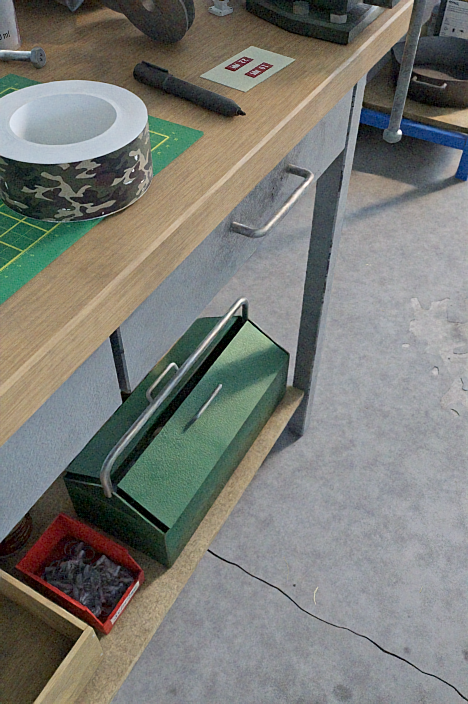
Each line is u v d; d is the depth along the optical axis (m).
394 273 1.803
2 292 0.405
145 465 0.986
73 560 1.035
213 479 1.071
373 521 1.285
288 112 0.575
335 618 1.154
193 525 1.069
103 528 1.083
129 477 0.967
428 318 1.684
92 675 0.938
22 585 0.906
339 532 1.268
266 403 1.191
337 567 1.219
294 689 1.074
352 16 0.683
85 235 0.450
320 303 1.119
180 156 0.522
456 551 1.243
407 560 1.230
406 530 1.272
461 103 2.122
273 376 1.164
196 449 1.035
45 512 1.114
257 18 0.723
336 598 1.179
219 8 0.729
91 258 0.433
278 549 1.242
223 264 0.666
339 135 0.847
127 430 1.045
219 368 1.121
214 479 1.077
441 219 1.980
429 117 2.091
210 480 1.058
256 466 1.183
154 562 1.055
